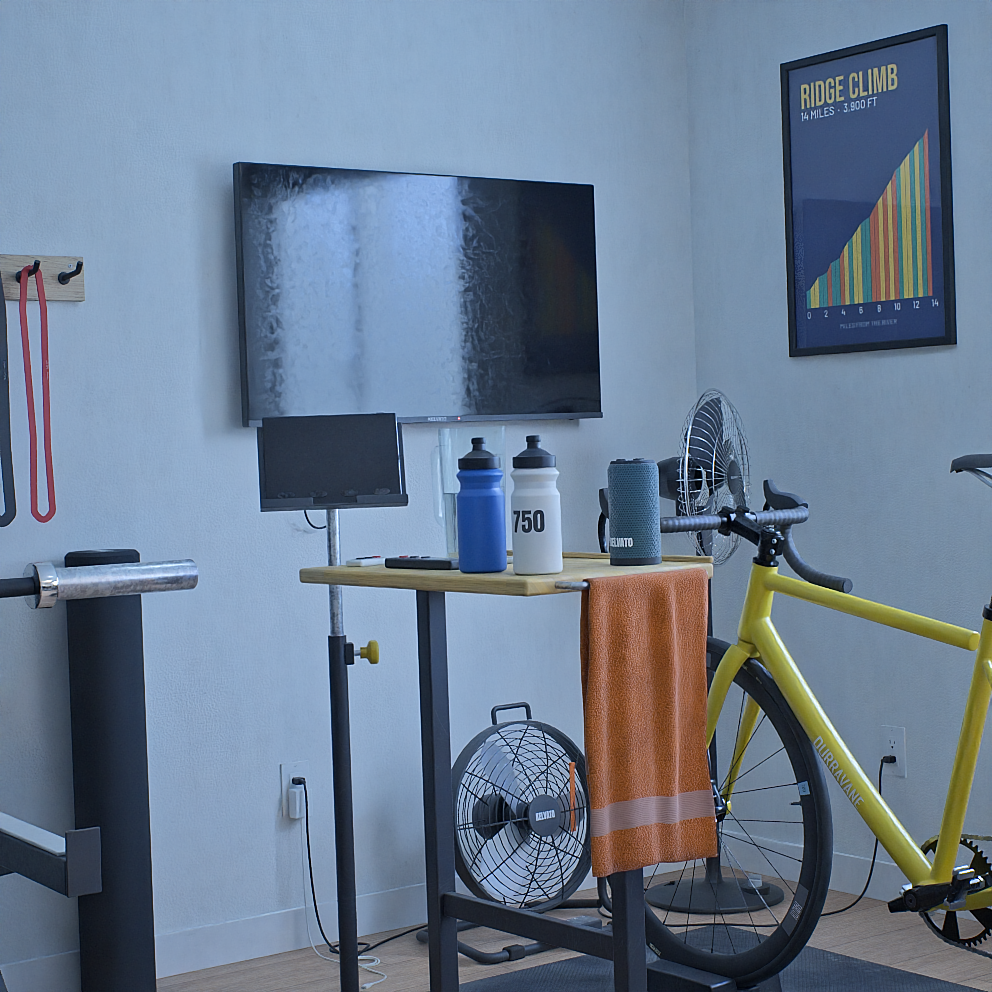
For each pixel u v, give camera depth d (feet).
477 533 9.872
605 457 15.943
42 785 13.065
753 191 15.896
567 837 15.696
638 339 16.155
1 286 12.662
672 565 9.991
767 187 15.768
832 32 15.140
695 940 13.959
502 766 14.314
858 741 15.220
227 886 13.883
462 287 14.804
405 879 14.776
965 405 14.249
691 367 16.500
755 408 15.978
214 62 13.845
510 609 15.368
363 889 14.555
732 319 16.151
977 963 13.178
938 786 14.596
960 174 14.201
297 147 14.243
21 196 12.992
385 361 14.392
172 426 13.641
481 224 14.911
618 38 16.040
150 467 13.540
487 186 14.945
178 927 13.654
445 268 14.712
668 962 12.628
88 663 12.769
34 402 13.041
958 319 14.269
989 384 14.068
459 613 15.079
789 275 15.525
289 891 14.181
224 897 13.868
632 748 9.455
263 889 14.054
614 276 16.006
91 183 13.288
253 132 14.028
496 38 15.307
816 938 13.975
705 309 16.405
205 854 13.781
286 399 13.897
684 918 14.690
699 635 9.761
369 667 14.593
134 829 12.855
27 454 13.011
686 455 14.575
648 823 9.513
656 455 16.266
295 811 14.080
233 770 13.914
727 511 12.071
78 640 12.797
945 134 14.221
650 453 16.228
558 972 13.241
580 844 15.775
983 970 13.003
